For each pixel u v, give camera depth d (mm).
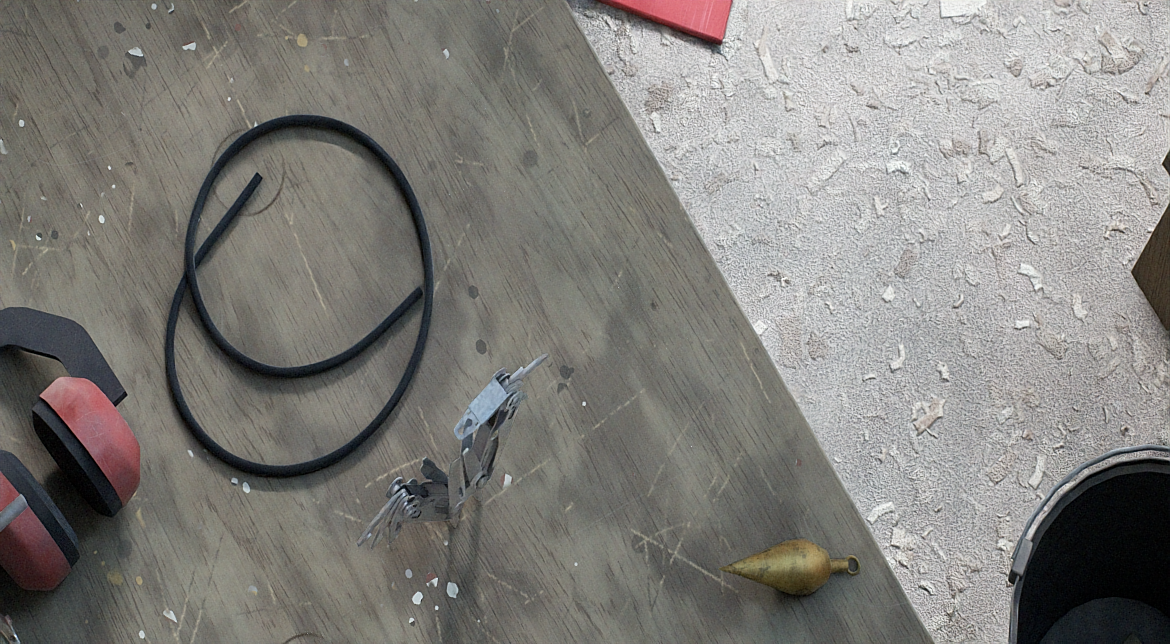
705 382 2368
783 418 2359
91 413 2276
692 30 3386
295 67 2452
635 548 2331
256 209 2417
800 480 2344
